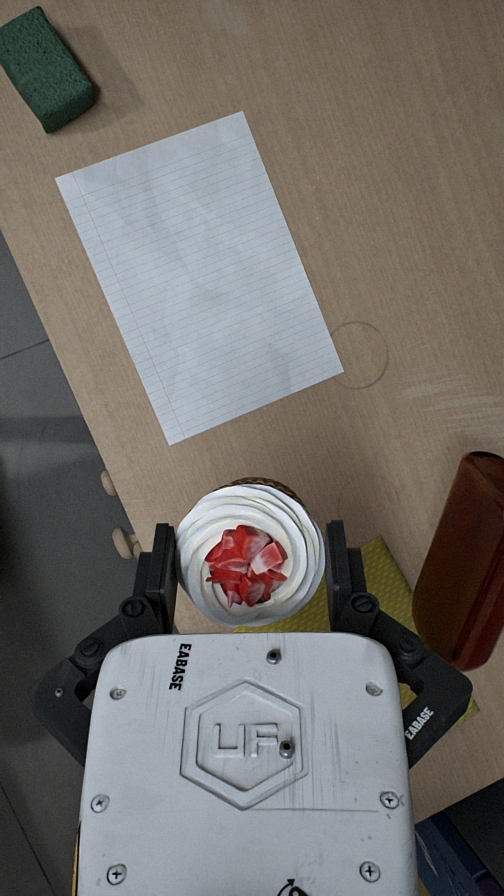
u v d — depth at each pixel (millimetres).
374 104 624
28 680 1486
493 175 647
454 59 634
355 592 283
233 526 298
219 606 300
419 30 627
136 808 201
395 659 263
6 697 1480
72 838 1522
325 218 622
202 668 234
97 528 1491
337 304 629
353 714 221
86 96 552
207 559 302
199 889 183
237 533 294
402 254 637
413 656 259
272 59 606
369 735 216
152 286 599
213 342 611
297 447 631
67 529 1480
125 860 191
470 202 645
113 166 588
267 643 241
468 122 640
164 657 239
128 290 596
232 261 610
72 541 1484
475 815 728
